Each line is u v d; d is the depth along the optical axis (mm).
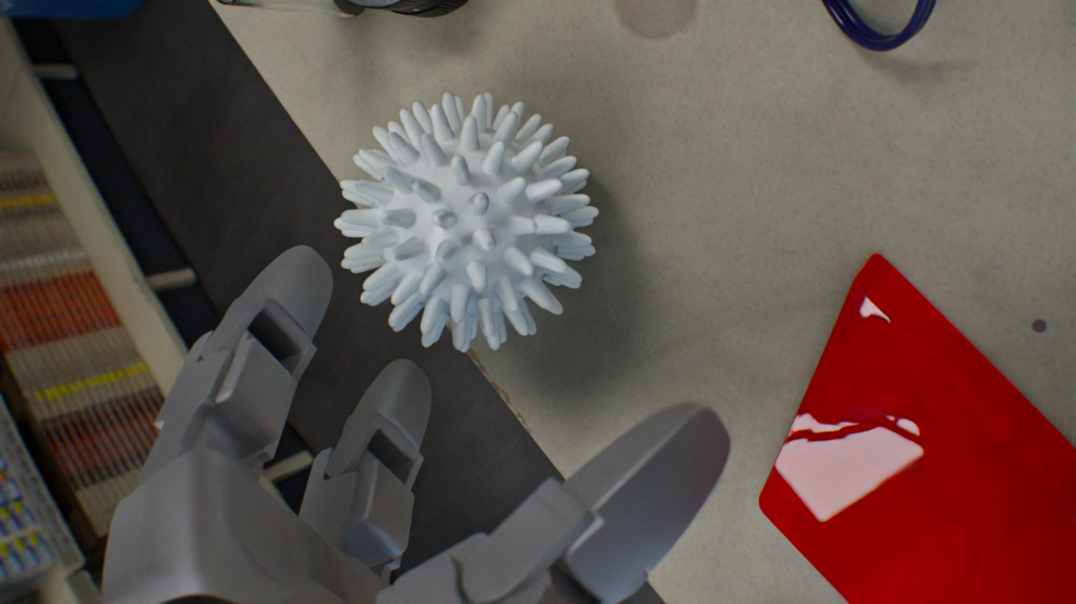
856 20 211
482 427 1383
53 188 1728
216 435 202
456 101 245
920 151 212
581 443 280
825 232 228
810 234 231
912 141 213
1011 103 198
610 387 271
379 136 232
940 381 212
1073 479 197
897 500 223
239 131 1613
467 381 1386
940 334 212
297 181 1540
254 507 170
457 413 1408
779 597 249
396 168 227
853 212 223
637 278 261
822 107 224
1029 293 201
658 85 249
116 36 1821
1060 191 194
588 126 263
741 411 248
